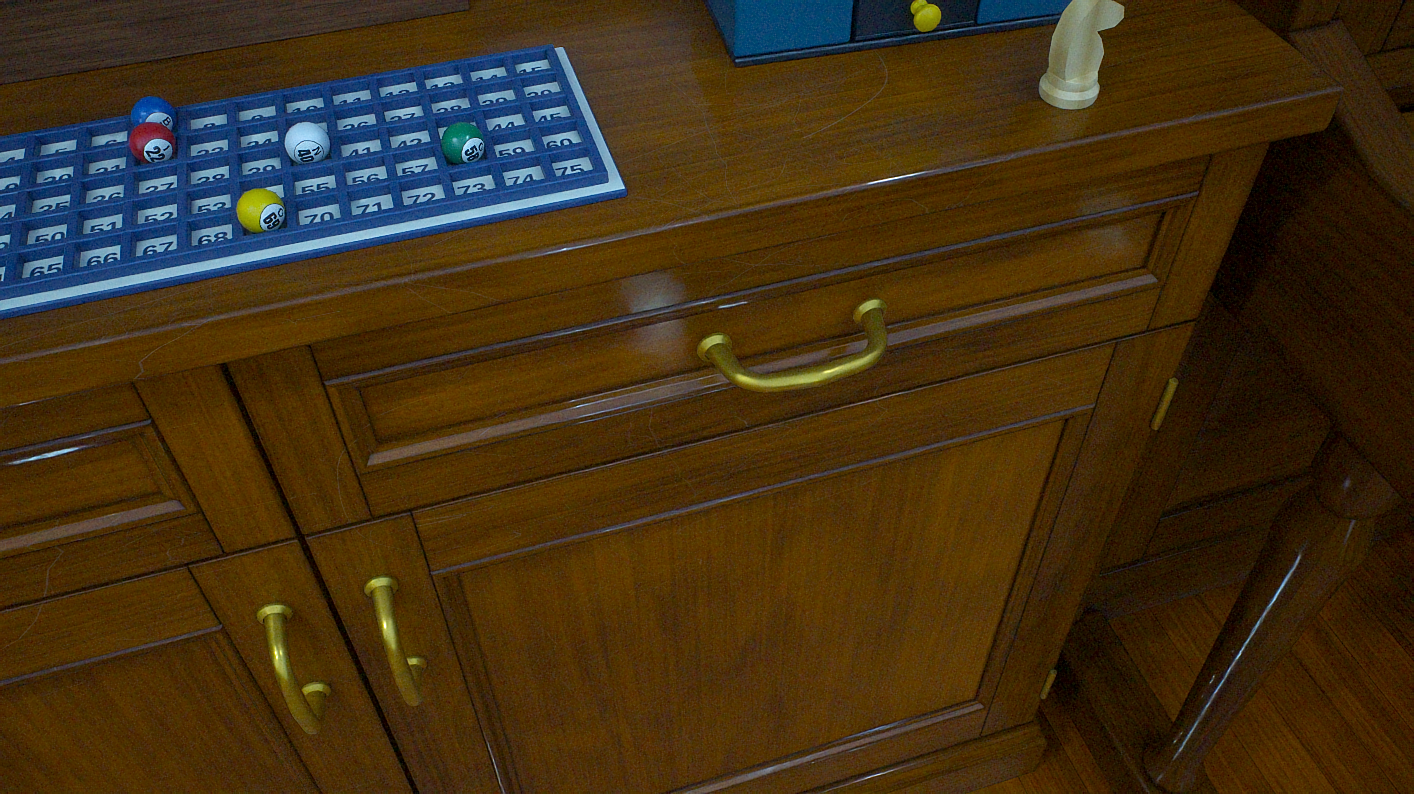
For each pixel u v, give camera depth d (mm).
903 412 754
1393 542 1469
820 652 968
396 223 551
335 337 544
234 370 565
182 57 669
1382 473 741
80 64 655
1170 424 1067
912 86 638
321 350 572
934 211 605
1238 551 1293
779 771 1091
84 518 609
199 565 655
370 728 827
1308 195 748
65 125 601
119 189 573
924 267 673
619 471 709
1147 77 642
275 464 617
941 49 665
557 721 916
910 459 807
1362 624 1387
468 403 639
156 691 736
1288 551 847
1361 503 783
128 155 582
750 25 635
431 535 698
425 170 581
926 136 605
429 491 669
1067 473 867
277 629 692
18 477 581
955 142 601
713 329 656
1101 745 1197
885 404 742
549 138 599
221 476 612
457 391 630
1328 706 1313
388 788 895
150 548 634
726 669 940
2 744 727
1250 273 818
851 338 693
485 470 671
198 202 565
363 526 673
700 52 666
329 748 830
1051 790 1249
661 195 573
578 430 671
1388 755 1272
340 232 545
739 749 1052
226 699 764
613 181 573
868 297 677
